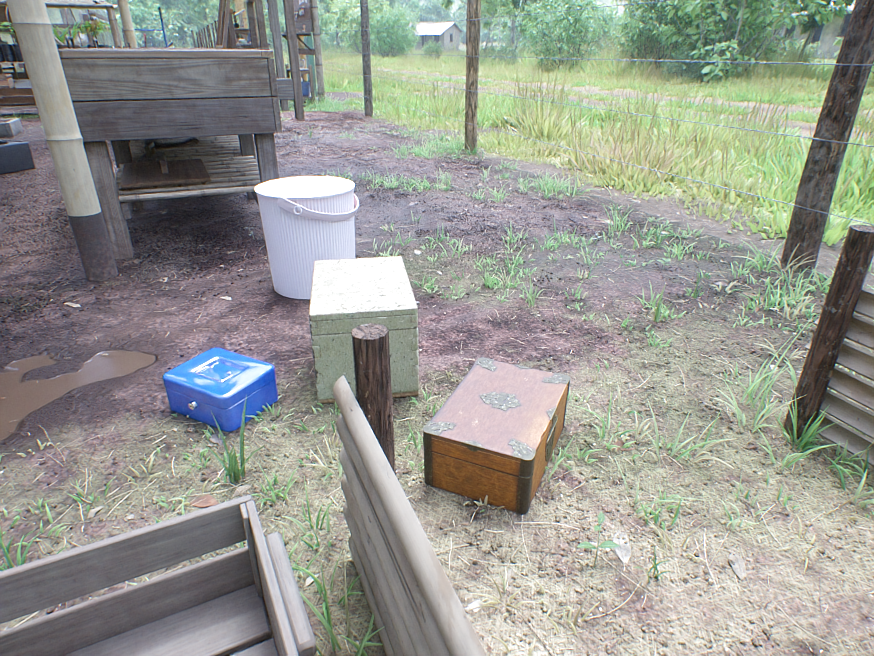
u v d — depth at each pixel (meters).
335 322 1.227
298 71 2.373
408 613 0.597
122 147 2.785
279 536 0.758
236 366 1.308
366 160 4.145
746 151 4.411
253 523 0.746
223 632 0.778
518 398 1.116
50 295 1.894
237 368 1.306
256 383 1.253
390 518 0.583
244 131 2.172
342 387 0.768
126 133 2.031
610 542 0.901
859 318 1.086
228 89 2.095
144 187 2.355
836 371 1.152
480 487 1.019
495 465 0.982
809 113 7.398
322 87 7.913
